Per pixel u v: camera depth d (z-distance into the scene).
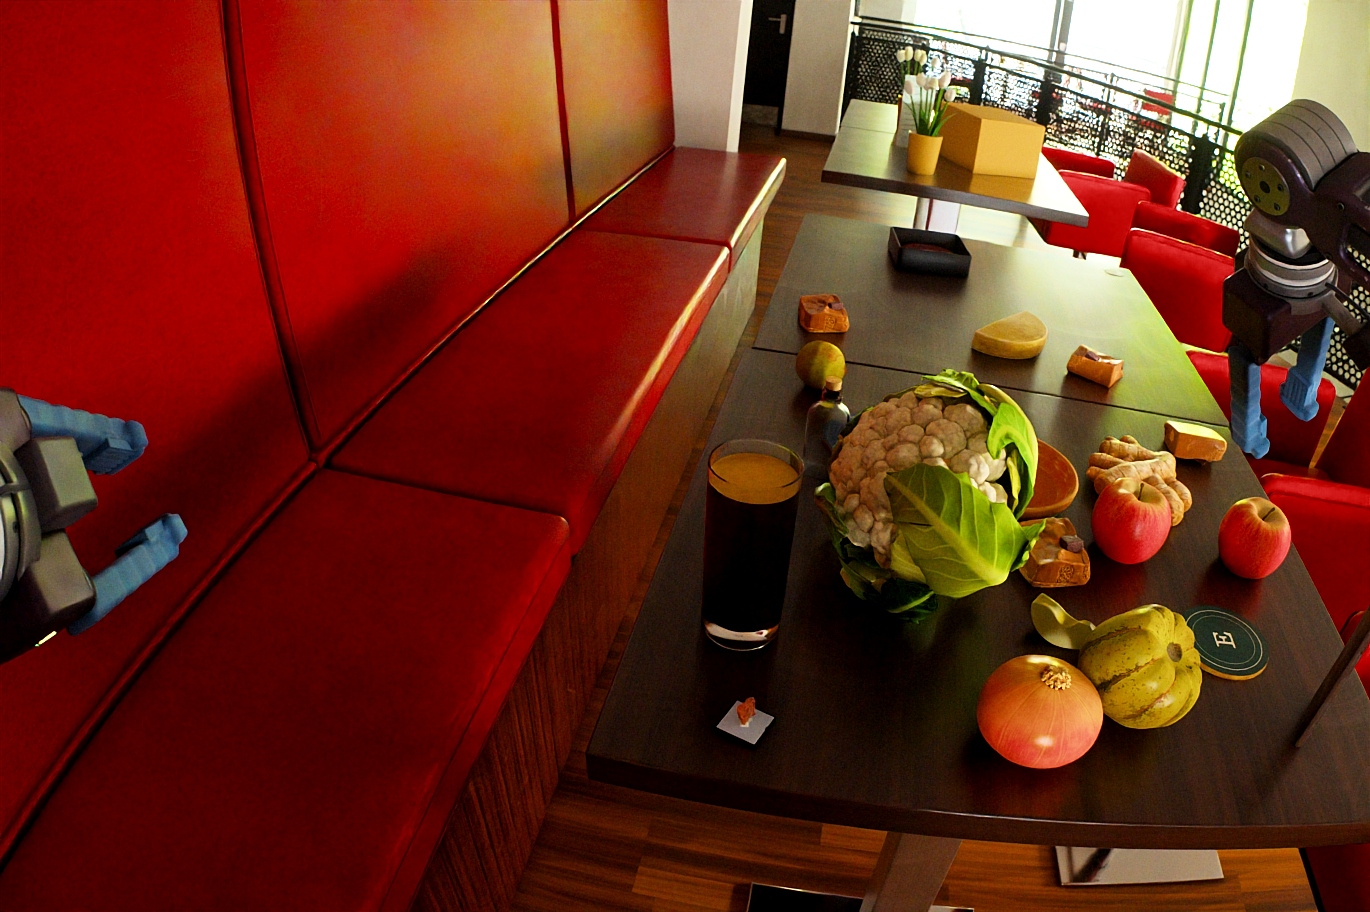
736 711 0.587
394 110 1.486
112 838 0.662
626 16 2.807
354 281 1.428
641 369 1.764
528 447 1.466
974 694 0.629
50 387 0.739
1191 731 0.604
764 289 4.188
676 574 0.714
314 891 0.700
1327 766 0.569
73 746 0.747
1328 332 0.572
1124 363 1.210
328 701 0.925
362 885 0.725
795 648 0.655
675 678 0.613
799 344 1.128
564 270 2.201
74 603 0.240
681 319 2.010
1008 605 0.723
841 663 0.646
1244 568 0.763
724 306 3.068
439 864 1.065
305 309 1.290
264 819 0.755
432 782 0.874
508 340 1.818
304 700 0.917
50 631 0.224
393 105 1.480
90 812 0.677
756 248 3.698
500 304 1.977
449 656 1.030
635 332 1.907
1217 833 0.527
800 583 0.722
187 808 0.734
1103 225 2.709
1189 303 2.089
